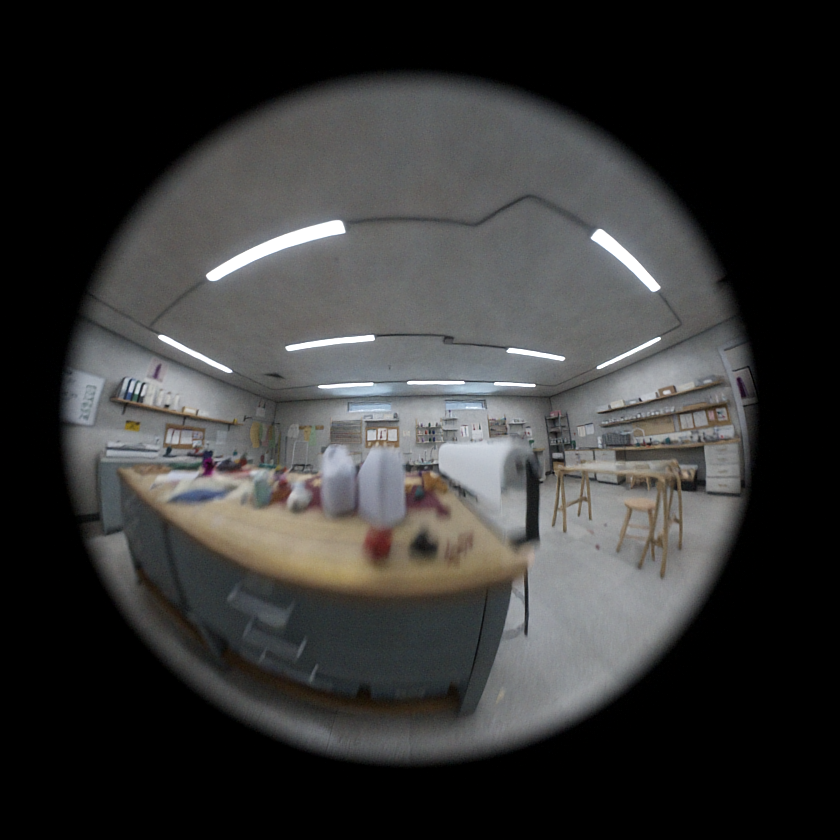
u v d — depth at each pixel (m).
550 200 0.296
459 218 0.527
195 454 1.376
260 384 2.492
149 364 0.717
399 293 1.096
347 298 1.096
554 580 0.627
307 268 0.765
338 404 3.766
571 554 0.792
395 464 0.486
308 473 1.220
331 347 1.757
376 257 0.780
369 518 0.487
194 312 0.688
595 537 0.839
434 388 3.380
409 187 0.381
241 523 0.307
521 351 1.786
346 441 3.591
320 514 0.485
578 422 2.964
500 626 0.190
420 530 0.328
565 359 1.890
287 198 0.318
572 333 1.311
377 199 0.432
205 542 0.186
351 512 0.527
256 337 1.307
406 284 1.012
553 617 0.377
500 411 3.817
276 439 3.390
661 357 0.954
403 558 0.283
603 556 0.599
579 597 0.412
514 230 0.529
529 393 3.689
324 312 1.206
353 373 2.519
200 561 0.173
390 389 3.370
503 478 0.413
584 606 0.341
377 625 0.183
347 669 0.138
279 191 0.270
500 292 1.019
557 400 3.645
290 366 2.061
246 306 0.897
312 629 0.170
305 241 0.582
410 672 0.143
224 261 0.476
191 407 1.381
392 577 0.225
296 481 0.925
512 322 1.348
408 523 0.454
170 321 0.603
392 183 0.358
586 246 0.440
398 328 1.528
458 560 0.264
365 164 0.258
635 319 0.757
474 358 2.129
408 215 0.527
